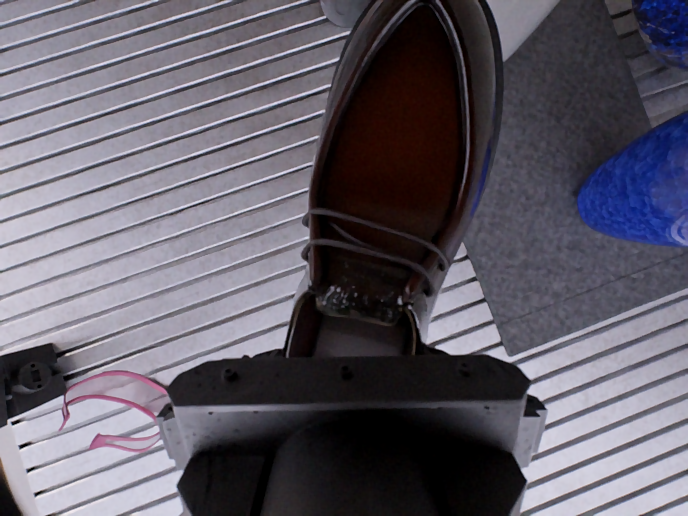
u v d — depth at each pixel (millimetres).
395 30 135
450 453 96
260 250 450
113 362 447
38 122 447
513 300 456
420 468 86
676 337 467
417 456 90
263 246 451
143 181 448
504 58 379
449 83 134
